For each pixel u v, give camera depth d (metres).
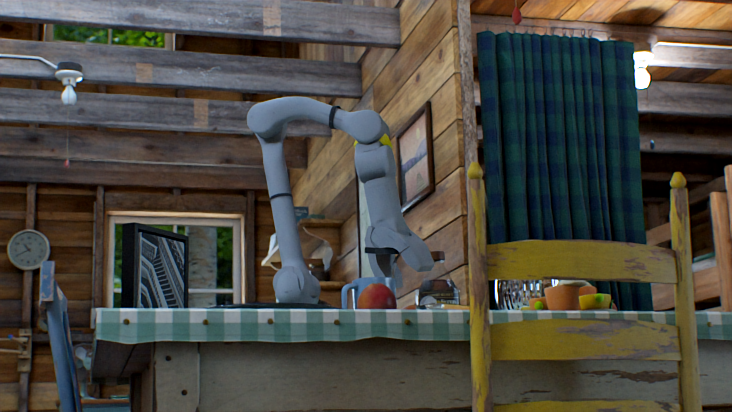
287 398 1.618
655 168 6.483
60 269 6.211
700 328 1.742
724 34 4.591
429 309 1.781
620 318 1.711
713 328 1.747
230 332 1.554
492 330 1.593
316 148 5.723
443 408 1.675
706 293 5.098
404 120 4.134
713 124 5.930
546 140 3.631
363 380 1.653
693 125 5.894
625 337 1.637
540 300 1.830
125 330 1.518
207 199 6.358
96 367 2.080
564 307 1.733
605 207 3.614
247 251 6.356
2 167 6.063
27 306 5.979
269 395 1.613
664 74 5.109
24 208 6.236
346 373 1.649
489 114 3.580
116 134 5.722
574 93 3.679
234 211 6.386
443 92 3.684
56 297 1.753
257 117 2.153
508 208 3.566
